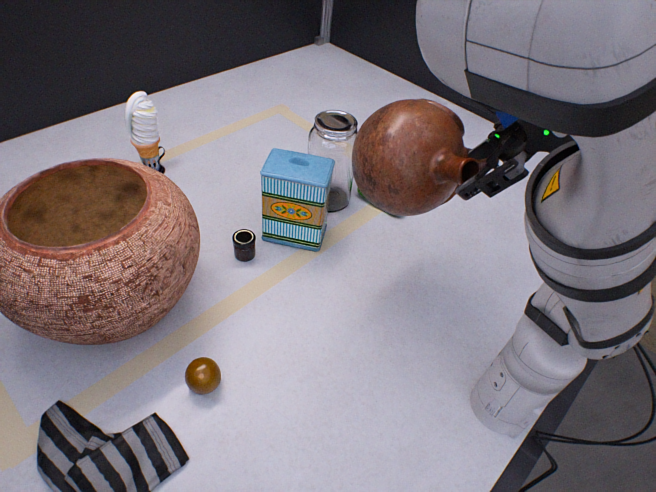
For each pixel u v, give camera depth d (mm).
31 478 583
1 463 592
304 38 1626
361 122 1299
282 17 1499
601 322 399
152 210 630
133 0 1124
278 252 910
